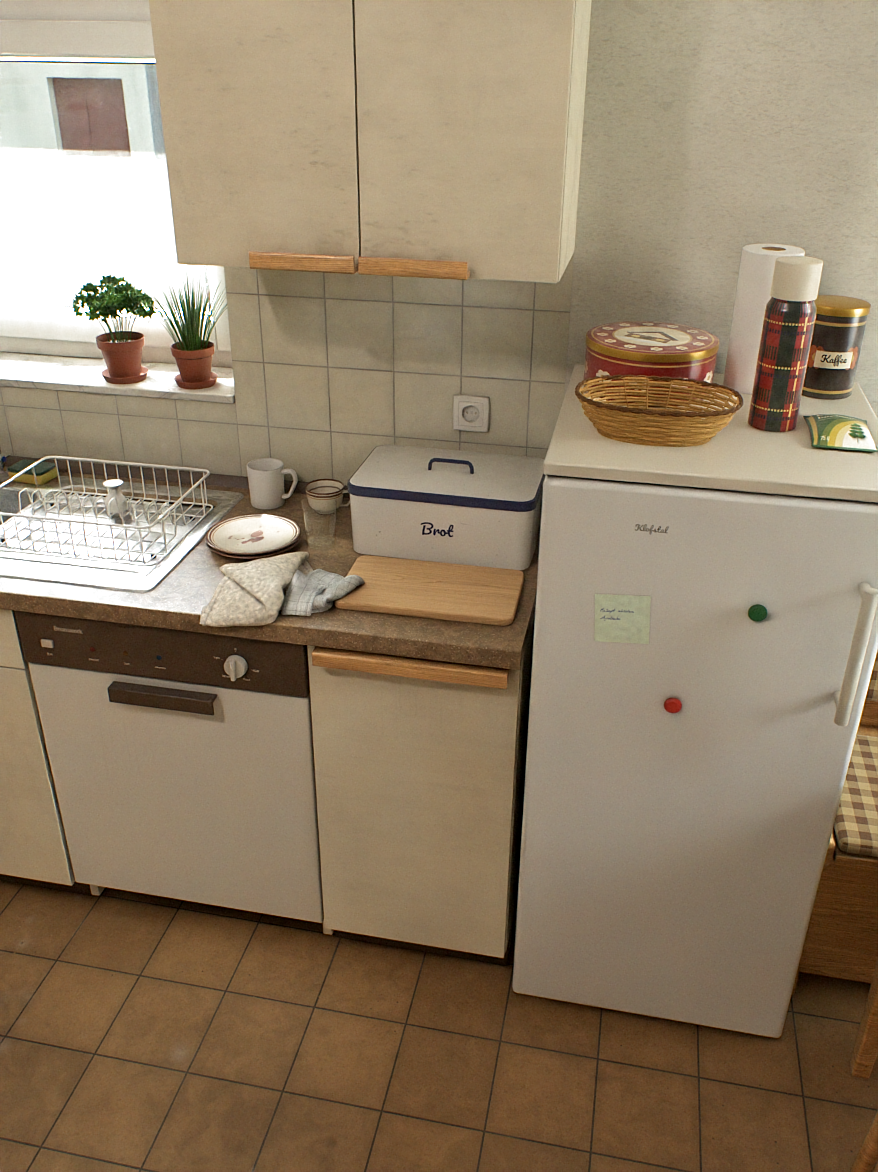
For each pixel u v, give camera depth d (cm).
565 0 153.7
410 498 199.7
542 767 184.0
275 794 206.2
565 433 169.0
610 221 198.0
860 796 207.1
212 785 208.6
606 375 175.0
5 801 222.8
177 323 234.1
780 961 194.0
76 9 218.7
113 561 202.3
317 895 217.3
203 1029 209.9
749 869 185.3
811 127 183.8
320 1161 185.4
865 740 223.9
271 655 189.4
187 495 234.5
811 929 212.3
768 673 165.9
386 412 225.7
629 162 192.5
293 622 184.0
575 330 209.1
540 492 203.5
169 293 238.0
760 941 192.7
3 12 222.0
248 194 176.8
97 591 193.6
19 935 231.5
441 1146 188.1
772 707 168.7
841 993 219.6
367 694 189.3
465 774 193.5
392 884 210.8
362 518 204.6
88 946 228.8
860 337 182.5
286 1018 212.5
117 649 196.2
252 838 213.3
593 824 187.7
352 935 230.5
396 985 220.2
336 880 213.5
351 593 190.6
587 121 190.7
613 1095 197.7
